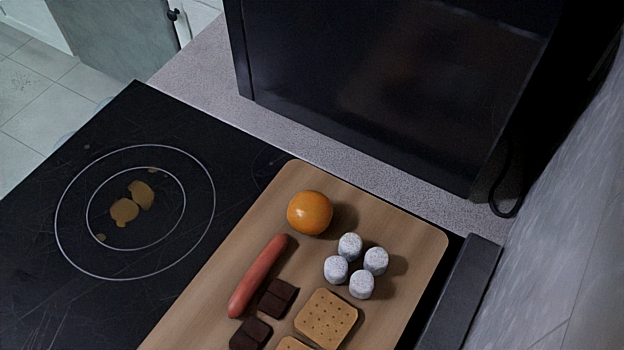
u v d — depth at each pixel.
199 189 0.696
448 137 0.592
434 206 0.678
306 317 0.566
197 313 0.578
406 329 0.584
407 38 0.514
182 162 0.722
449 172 0.640
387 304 0.583
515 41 0.452
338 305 0.573
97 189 0.696
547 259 0.358
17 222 0.668
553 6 0.460
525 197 0.670
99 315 0.596
